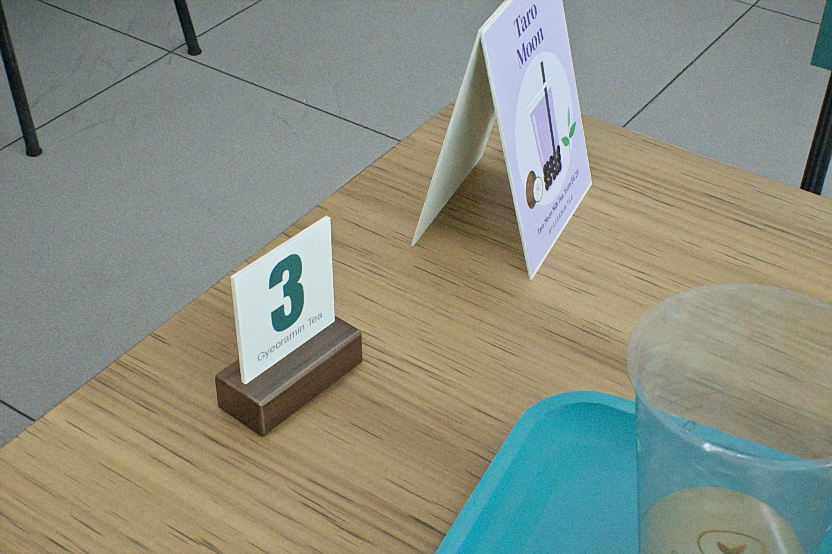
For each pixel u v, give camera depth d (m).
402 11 2.518
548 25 0.688
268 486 0.578
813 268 0.705
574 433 0.590
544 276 0.697
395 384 0.630
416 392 0.626
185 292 1.844
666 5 2.547
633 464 0.584
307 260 0.593
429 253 0.712
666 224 0.735
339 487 0.578
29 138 2.094
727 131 2.191
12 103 2.237
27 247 1.922
